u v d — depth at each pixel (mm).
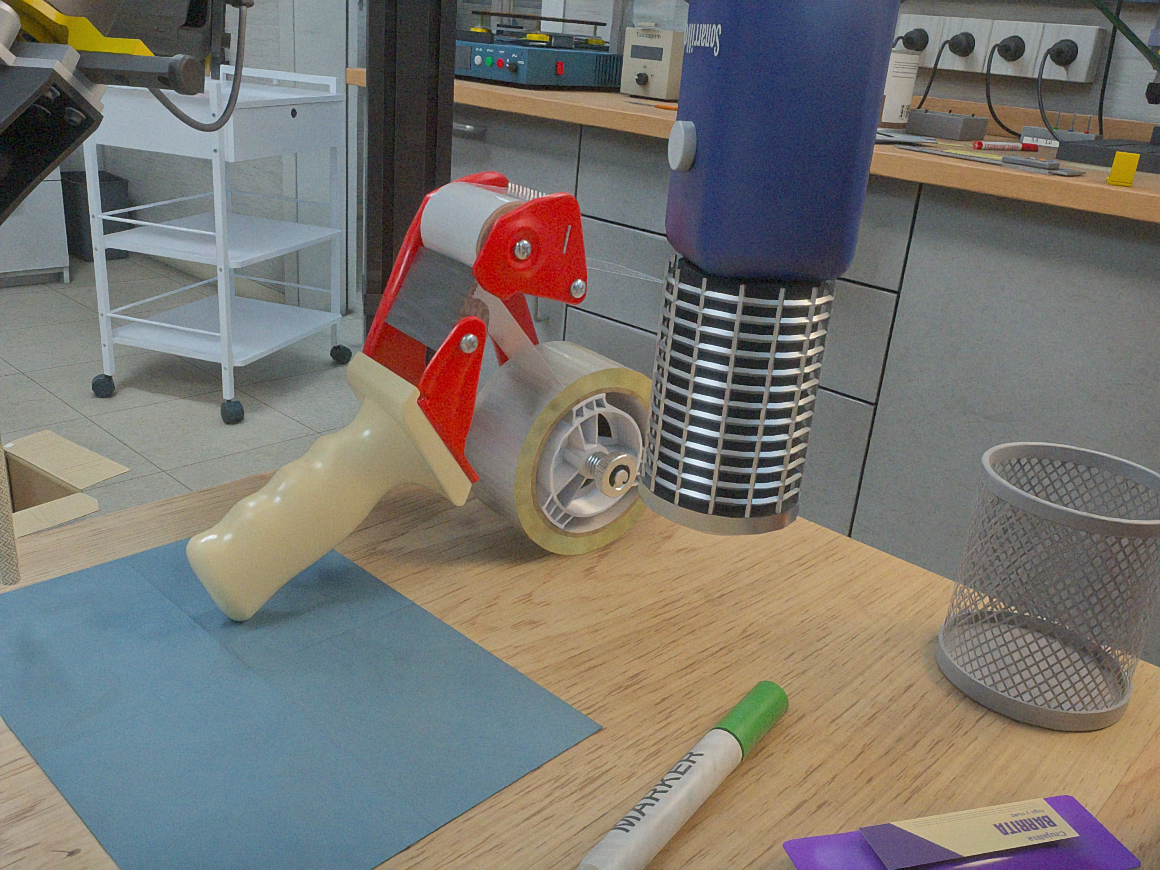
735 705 405
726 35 234
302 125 2610
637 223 1656
